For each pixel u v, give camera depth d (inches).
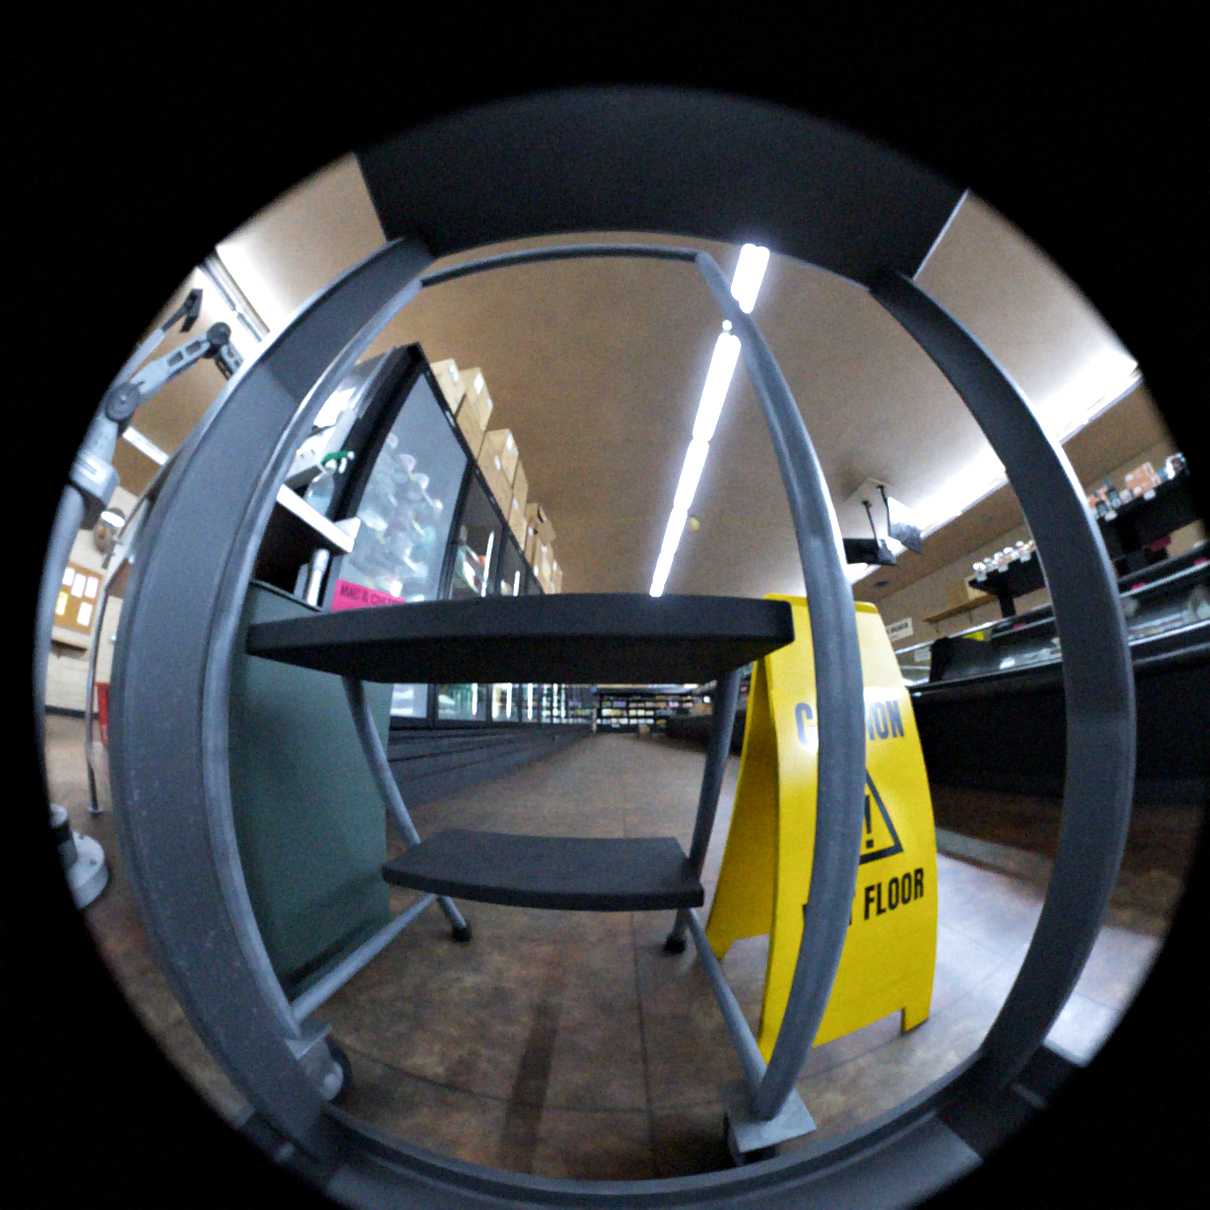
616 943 20.81
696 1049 10.33
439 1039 9.25
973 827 28.97
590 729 464.32
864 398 74.29
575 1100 7.14
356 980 11.22
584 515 165.69
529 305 53.02
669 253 8.46
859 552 136.83
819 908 4.96
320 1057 3.68
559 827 50.70
